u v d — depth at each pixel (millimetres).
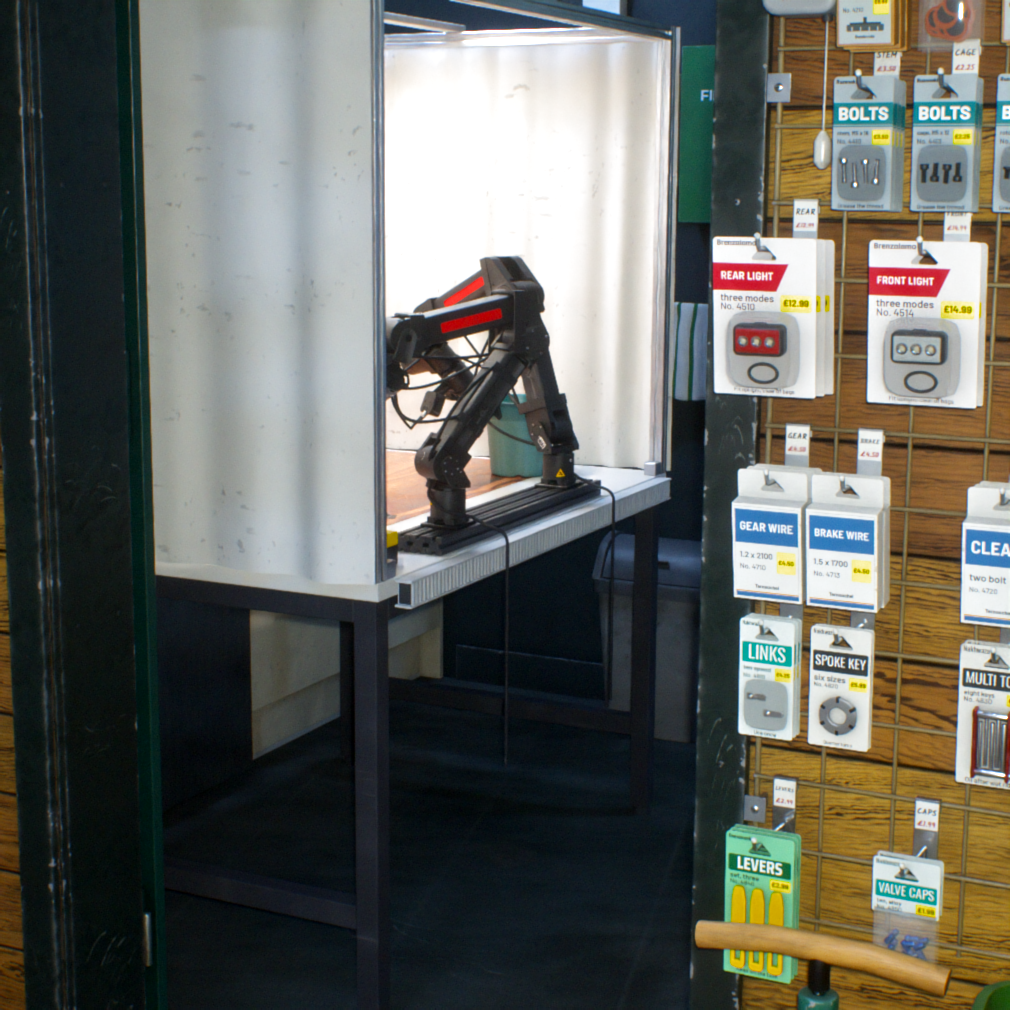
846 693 1761
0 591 2379
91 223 2349
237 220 2744
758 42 1802
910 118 1764
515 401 3484
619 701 4503
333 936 3299
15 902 2455
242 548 2836
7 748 2417
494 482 3686
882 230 1794
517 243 3925
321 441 2724
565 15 3191
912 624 1844
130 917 2553
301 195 2690
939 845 1869
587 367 3893
